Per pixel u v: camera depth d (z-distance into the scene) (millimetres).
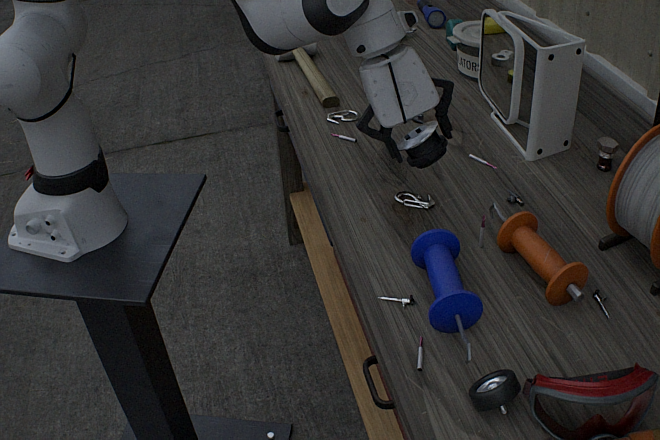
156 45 4161
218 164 2875
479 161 1177
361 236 1025
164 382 1308
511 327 849
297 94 1441
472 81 1457
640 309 853
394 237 1018
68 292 944
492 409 744
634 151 844
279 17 871
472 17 1773
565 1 1375
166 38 4255
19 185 2854
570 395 665
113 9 4970
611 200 878
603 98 1222
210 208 2608
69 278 971
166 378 1320
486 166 1167
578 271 842
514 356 808
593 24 1261
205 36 4216
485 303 889
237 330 2061
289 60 1602
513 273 935
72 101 896
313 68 1470
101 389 1873
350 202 1099
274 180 2745
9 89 781
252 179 2761
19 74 774
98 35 4468
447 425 731
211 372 1922
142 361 1202
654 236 808
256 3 905
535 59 1470
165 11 4763
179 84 3607
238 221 2528
